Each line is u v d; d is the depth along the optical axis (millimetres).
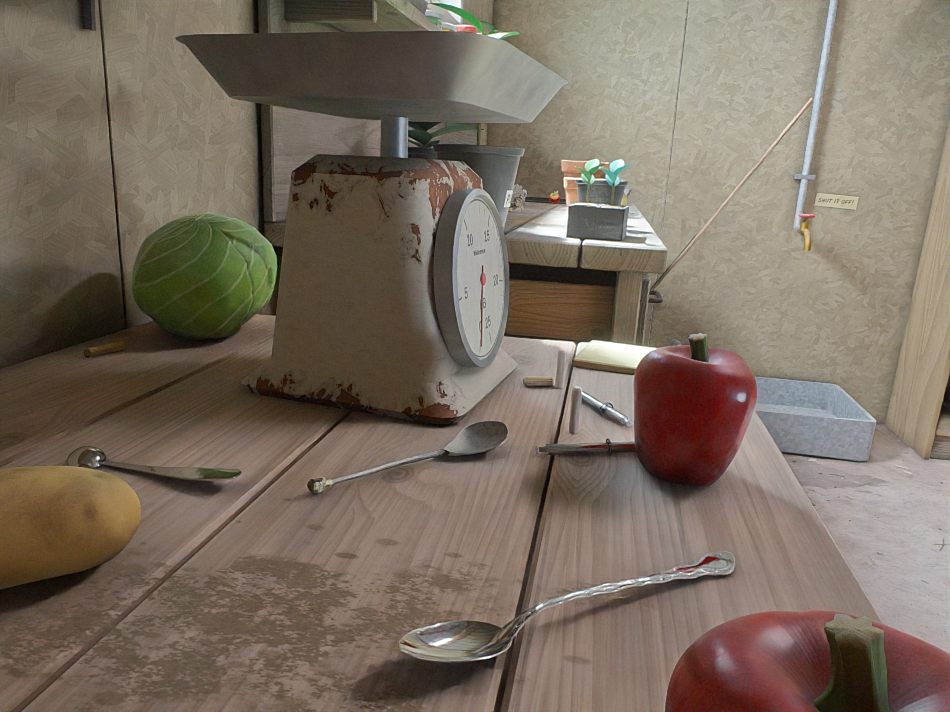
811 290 2974
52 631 301
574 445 516
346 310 579
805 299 2987
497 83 522
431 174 560
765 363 3084
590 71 2932
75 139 742
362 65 483
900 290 2907
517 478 476
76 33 729
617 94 2934
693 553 390
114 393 606
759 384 3083
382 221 551
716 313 3072
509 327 1244
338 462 488
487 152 1098
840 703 166
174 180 916
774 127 2850
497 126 3059
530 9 2919
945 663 173
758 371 3098
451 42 455
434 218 561
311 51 487
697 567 367
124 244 832
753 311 3040
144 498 423
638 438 487
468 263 594
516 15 2935
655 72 2885
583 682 287
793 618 188
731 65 2825
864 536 2058
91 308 789
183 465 470
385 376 580
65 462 460
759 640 178
